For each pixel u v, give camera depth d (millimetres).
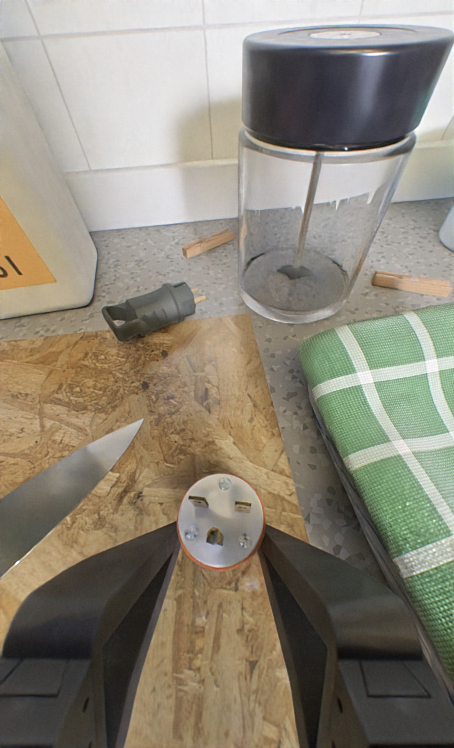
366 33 137
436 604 93
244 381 207
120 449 178
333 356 151
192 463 173
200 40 240
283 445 178
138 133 285
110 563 76
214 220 354
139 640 82
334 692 55
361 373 145
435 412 148
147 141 292
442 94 291
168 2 221
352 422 135
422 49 113
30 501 160
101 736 58
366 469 121
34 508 157
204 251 310
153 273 292
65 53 236
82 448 179
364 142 135
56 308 252
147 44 238
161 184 312
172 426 188
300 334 236
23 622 54
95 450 178
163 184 313
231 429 185
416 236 318
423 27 141
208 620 130
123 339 208
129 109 270
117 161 303
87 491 162
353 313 248
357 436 130
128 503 161
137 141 291
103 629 57
